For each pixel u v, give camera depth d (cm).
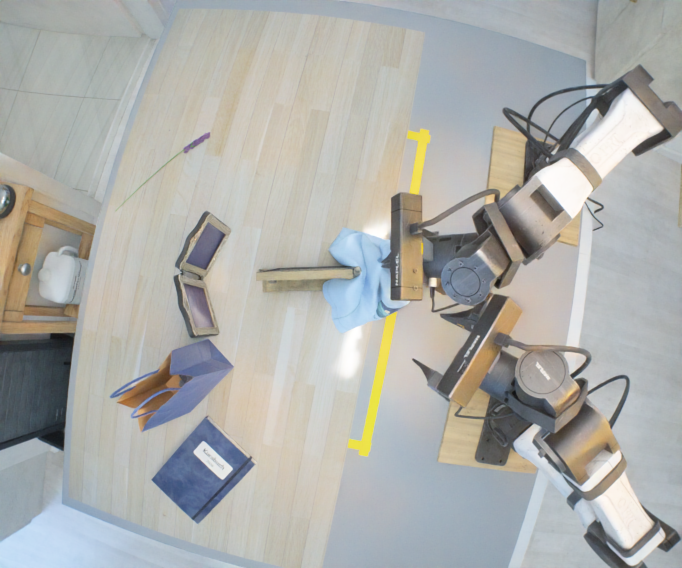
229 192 86.1
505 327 43.9
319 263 85.3
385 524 82.8
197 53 87.9
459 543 82.5
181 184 86.3
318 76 87.4
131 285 85.3
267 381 84.2
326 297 82.2
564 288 85.1
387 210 85.8
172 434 83.7
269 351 84.5
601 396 158.4
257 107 87.1
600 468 41.6
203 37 88.2
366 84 87.2
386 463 83.5
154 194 86.2
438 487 83.2
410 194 48.6
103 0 140.3
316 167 86.3
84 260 129.6
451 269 46.2
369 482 83.3
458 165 86.4
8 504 135.0
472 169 86.3
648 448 157.0
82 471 83.2
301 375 84.3
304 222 85.7
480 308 50.3
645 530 42.8
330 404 84.0
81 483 83.1
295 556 82.3
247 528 82.7
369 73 87.4
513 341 41.0
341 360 84.4
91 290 85.3
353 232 85.5
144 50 166.7
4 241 81.5
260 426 83.8
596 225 161.8
